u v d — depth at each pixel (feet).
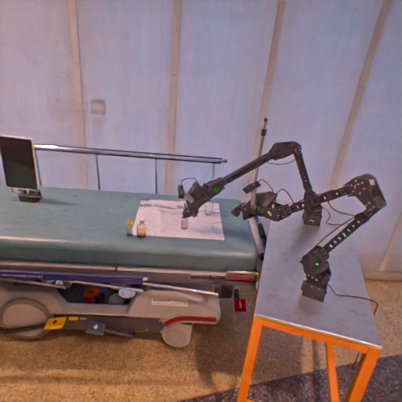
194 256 5.735
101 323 6.317
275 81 7.136
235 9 6.548
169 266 5.813
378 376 6.754
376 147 7.832
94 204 6.806
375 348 4.225
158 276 5.831
